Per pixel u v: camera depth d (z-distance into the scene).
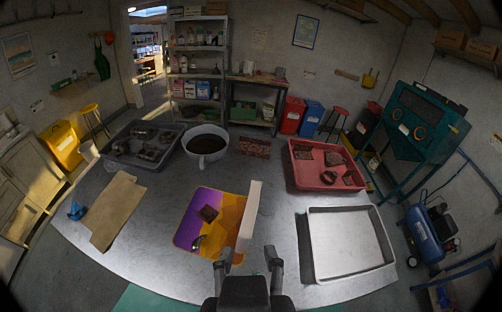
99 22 1.256
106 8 1.245
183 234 0.345
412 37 1.118
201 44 1.575
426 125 0.825
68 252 0.528
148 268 0.249
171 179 0.491
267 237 0.372
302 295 0.240
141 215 0.361
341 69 1.878
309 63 1.906
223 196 0.465
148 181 0.465
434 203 0.840
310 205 0.426
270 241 0.363
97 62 1.503
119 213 0.333
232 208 0.435
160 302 0.252
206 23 1.650
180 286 0.236
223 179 0.526
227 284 0.051
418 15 0.839
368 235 0.358
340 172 0.602
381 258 0.284
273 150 0.687
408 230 1.017
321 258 0.316
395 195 1.467
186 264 0.284
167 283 0.233
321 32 1.594
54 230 0.582
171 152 0.587
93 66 1.480
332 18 1.437
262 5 1.463
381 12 1.176
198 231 0.360
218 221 0.394
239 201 0.458
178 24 1.643
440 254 0.445
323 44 1.696
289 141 0.682
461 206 0.490
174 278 0.248
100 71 1.607
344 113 1.935
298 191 0.513
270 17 1.561
